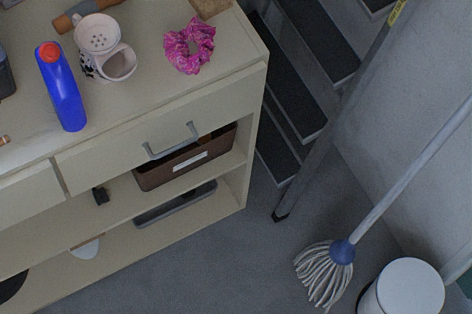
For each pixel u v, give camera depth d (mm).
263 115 2113
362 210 2278
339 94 1810
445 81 1618
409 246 2175
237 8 1505
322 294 2100
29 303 2065
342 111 1733
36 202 1465
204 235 2232
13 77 1377
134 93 1420
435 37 1579
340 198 2292
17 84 1421
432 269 1923
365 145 2152
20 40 1460
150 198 1848
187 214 2185
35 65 1438
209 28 1443
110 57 1444
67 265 2113
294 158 2060
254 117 1695
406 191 2035
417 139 1850
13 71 1432
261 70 1468
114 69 1434
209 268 2191
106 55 1358
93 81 1419
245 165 1937
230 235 2234
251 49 1467
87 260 2120
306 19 1702
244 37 1477
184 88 1427
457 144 1686
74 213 1826
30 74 1430
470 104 1374
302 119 1860
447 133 1458
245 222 2252
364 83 1651
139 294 2154
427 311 1875
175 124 1481
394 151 1997
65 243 1794
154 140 1494
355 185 2311
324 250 2006
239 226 2246
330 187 2306
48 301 2069
